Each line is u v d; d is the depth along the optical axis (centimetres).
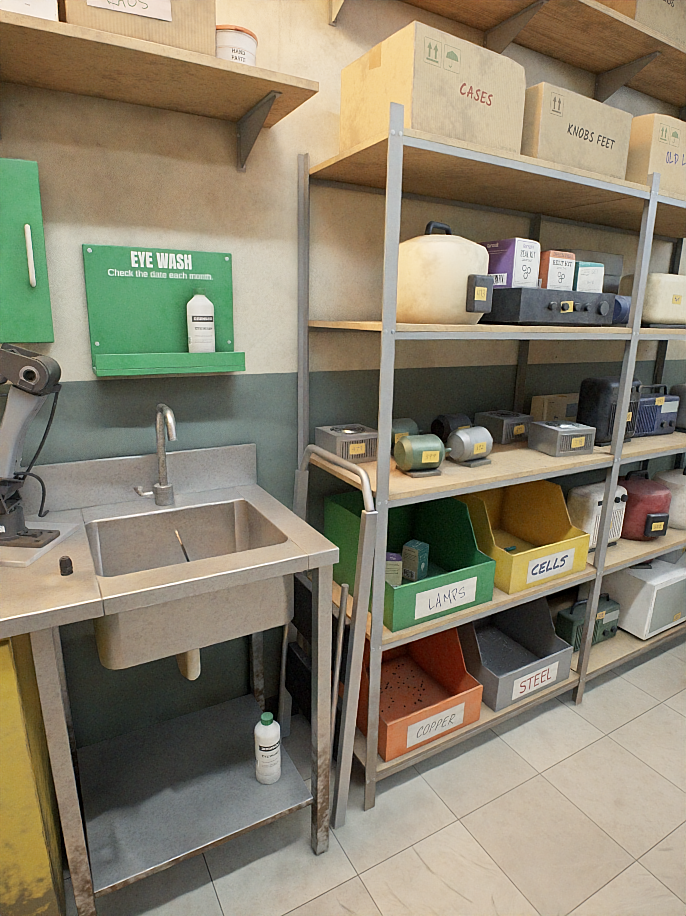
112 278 128.0
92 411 134.2
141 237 130.7
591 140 144.1
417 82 114.3
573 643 204.5
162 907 124.5
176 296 136.2
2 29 88.9
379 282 166.1
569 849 140.8
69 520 128.0
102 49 96.6
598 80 190.6
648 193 151.8
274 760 137.5
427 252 126.9
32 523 122.4
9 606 90.1
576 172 136.4
